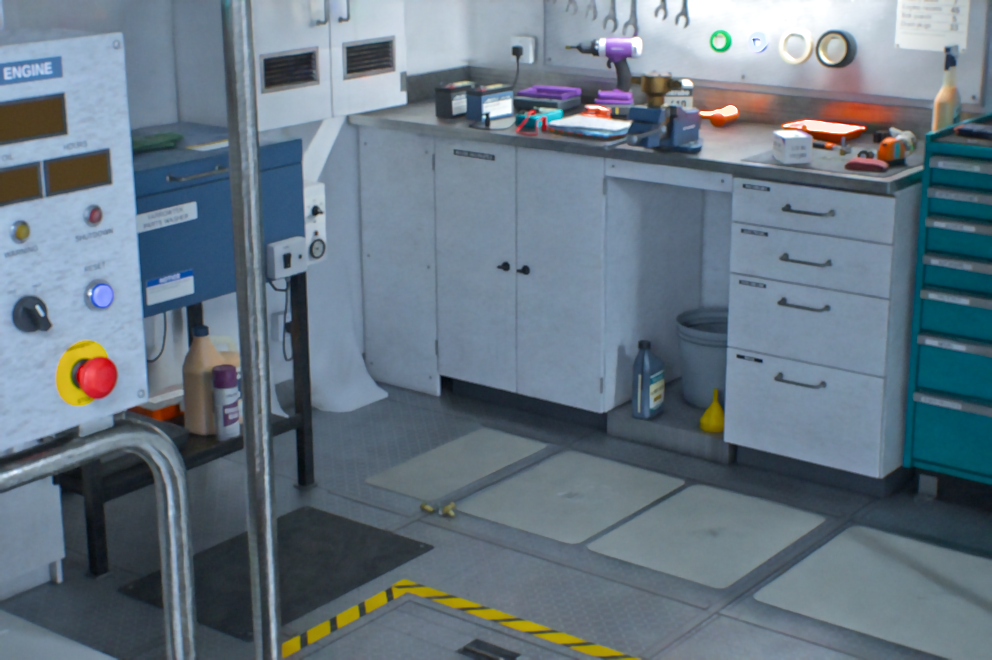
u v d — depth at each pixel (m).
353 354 5.470
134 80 4.635
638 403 4.980
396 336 5.490
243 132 2.534
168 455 1.649
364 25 4.908
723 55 5.155
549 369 5.123
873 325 4.411
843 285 4.439
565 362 5.078
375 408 5.331
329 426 5.171
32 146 1.460
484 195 5.124
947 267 4.337
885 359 4.417
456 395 5.449
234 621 3.889
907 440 4.554
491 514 4.490
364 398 5.398
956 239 4.340
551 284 5.043
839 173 4.348
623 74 5.219
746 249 4.596
